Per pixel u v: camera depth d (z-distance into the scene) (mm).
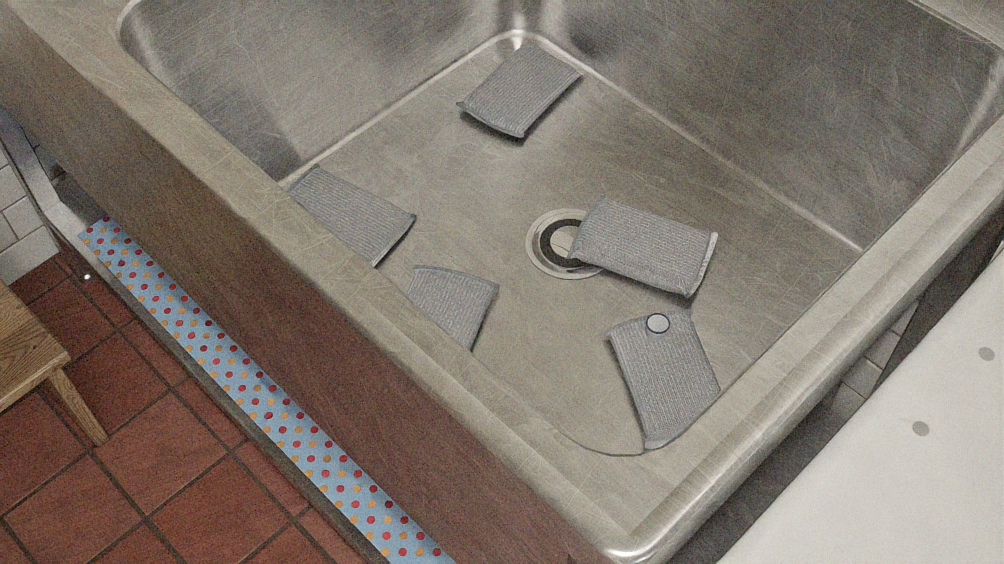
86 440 1636
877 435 673
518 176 1121
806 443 1400
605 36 1161
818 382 652
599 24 1157
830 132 1001
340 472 1382
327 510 1353
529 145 1146
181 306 1535
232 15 947
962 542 631
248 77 1003
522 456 622
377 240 1056
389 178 1121
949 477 656
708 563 1308
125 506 1574
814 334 671
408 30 1130
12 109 1178
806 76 984
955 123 890
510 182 1116
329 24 1040
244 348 1012
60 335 1749
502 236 1075
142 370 1709
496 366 988
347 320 683
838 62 946
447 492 781
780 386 649
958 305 734
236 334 1001
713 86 1082
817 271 1047
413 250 1066
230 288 903
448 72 1212
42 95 1007
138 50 884
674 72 1113
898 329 1269
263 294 831
